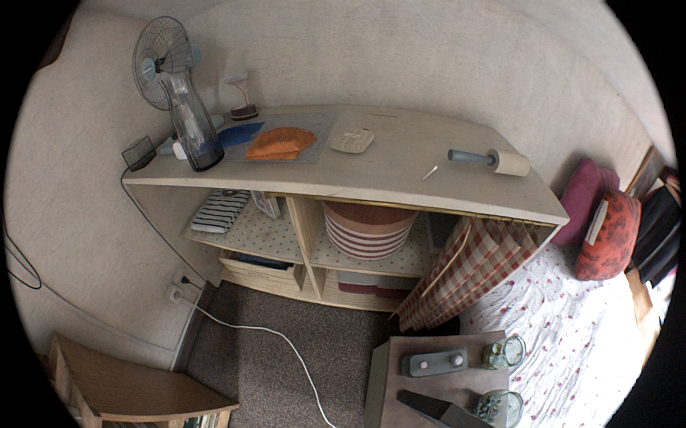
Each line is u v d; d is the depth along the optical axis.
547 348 0.324
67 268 0.168
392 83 0.520
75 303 0.170
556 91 0.336
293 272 0.791
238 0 0.325
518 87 0.399
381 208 0.525
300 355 0.736
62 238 0.161
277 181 0.298
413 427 0.243
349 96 0.576
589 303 0.341
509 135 0.533
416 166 0.325
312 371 0.684
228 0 0.318
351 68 0.505
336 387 0.633
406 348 0.389
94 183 0.277
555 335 0.331
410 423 0.252
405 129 0.444
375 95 0.560
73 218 0.205
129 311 0.390
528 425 0.164
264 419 0.495
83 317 0.183
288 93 0.588
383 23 0.383
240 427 0.442
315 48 0.466
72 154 0.177
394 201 0.289
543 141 0.491
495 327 0.455
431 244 0.529
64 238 0.169
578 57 0.192
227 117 0.592
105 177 0.318
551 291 0.468
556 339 0.320
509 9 0.221
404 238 0.607
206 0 0.278
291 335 0.802
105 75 0.199
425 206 0.306
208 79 0.544
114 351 0.262
